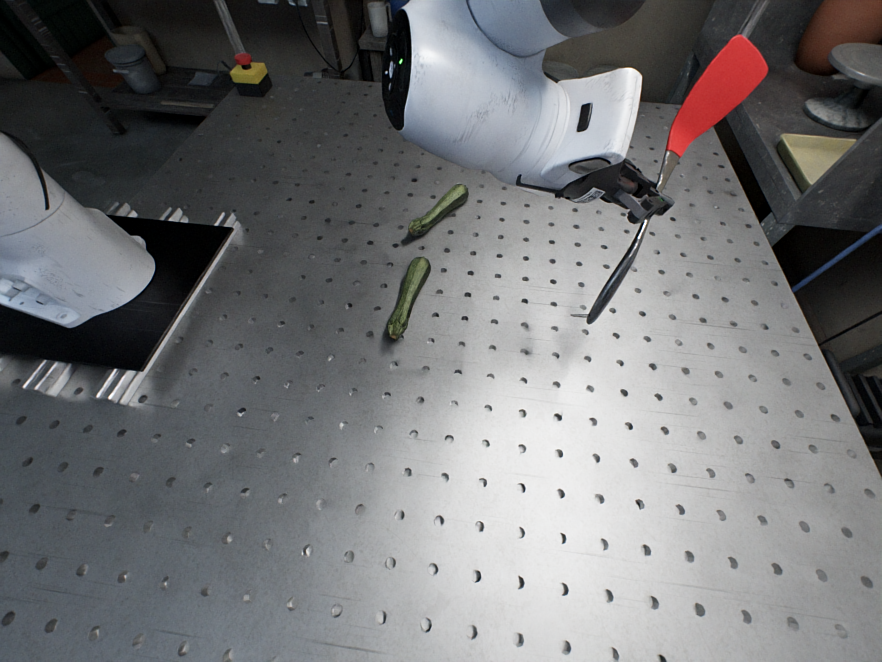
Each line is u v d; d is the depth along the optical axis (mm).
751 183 1808
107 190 2054
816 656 364
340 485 444
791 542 417
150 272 566
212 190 738
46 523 418
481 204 725
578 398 508
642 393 513
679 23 1907
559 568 401
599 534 419
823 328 1335
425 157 807
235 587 388
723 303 600
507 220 701
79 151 2250
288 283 611
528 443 473
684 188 760
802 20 1097
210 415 488
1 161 387
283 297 595
